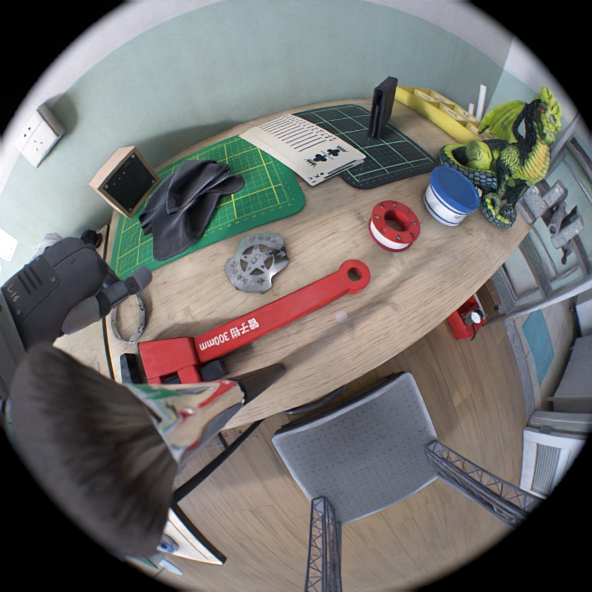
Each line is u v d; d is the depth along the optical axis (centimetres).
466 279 16.6
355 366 15.4
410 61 21.7
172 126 23.7
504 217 16.7
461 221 18.2
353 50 19.7
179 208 20.5
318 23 13.3
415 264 17.8
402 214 17.9
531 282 52.5
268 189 21.9
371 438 56.8
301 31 14.8
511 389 62.8
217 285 18.9
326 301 15.7
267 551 41.5
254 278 18.1
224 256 19.8
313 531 49.8
